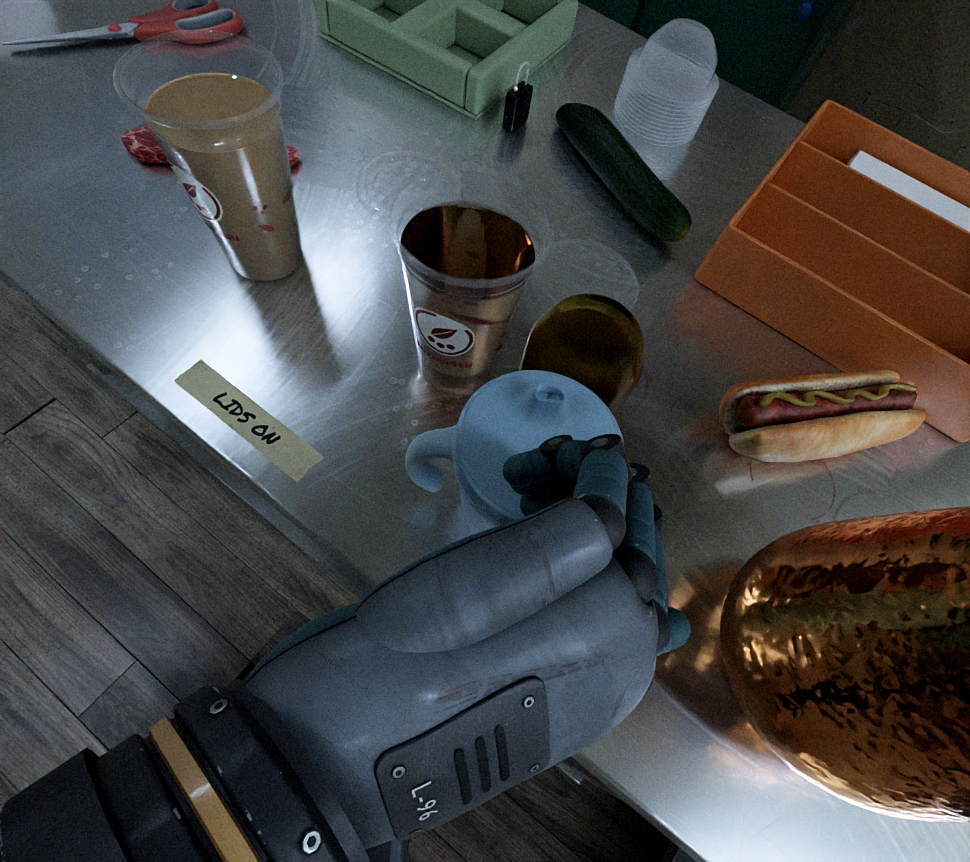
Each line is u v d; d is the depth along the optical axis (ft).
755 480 1.223
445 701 0.344
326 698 0.325
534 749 0.391
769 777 0.951
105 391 4.090
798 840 0.913
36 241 1.253
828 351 1.387
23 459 3.779
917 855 0.927
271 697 0.327
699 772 0.940
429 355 1.074
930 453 1.326
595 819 3.274
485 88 1.610
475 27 1.731
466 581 0.364
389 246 1.393
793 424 1.117
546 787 3.314
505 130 1.673
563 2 1.804
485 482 0.742
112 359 1.144
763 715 0.828
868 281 1.449
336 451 1.118
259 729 0.306
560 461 0.554
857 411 1.190
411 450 0.866
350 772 0.325
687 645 1.036
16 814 0.261
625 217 1.566
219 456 1.103
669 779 0.928
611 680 0.413
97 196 1.337
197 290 1.251
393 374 1.220
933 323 1.424
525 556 0.376
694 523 1.154
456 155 1.589
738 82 4.802
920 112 4.864
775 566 0.870
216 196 1.031
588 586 0.403
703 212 1.623
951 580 0.597
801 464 1.260
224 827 0.266
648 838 3.266
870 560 0.710
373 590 0.376
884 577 0.674
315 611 3.589
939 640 0.589
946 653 0.581
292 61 1.685
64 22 1.622
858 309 1.261
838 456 1.284
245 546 3.717
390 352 1.246
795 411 1.142
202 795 0.274
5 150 1.364
